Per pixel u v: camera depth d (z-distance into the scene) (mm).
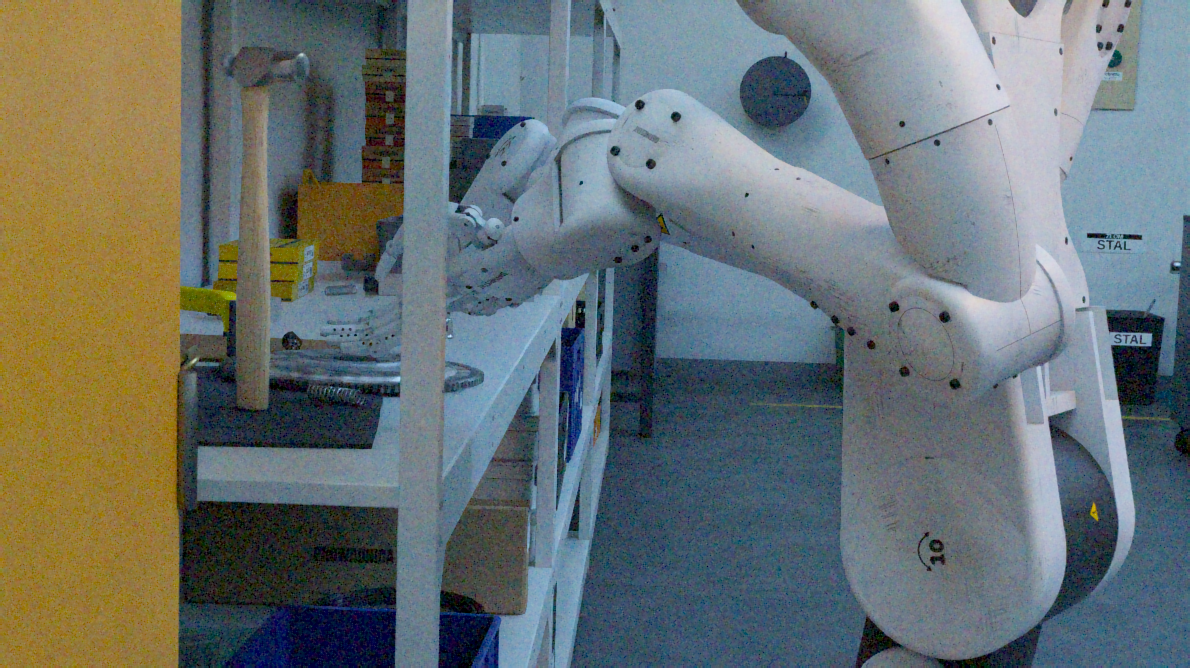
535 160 1509
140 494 812
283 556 2601
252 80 1541
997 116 1030
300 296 2673
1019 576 1170
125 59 767
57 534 700
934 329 1061
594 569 4773
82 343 722
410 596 1301
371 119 3650
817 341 8588
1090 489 1254
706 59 8458
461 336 2241
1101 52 1449
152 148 812
